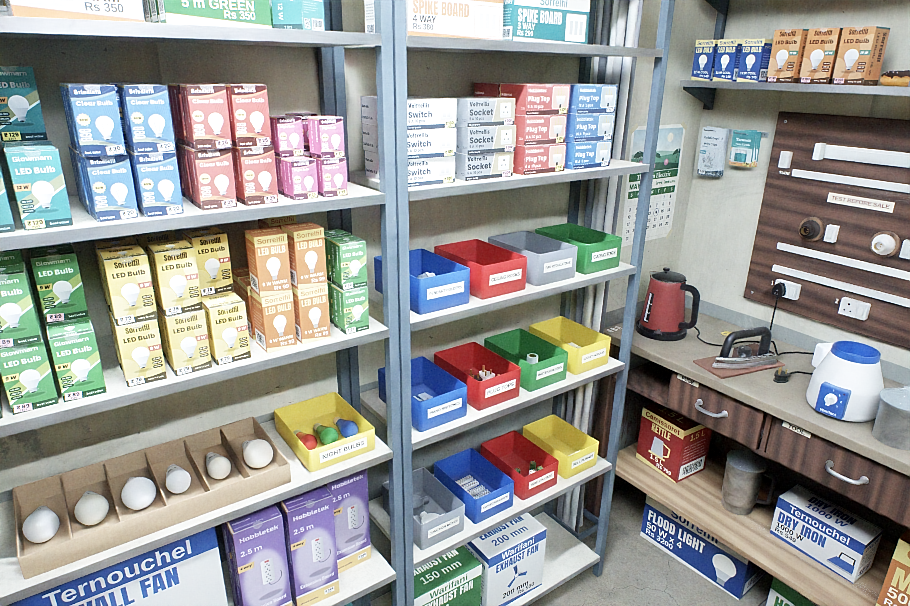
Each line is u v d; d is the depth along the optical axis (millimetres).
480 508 1785
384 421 1621
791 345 2170
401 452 1515
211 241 1180
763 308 2240
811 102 1968
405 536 1600
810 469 1738
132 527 1177
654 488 2283
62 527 1210
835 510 1952
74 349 1029
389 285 1334
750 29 2077
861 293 1932
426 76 1568
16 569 1112
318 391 1664
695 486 2298
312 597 1509
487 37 1314
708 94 2192
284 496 1336
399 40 1177
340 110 1434
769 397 1817
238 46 1288
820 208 1992
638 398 2619
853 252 1938
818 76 1760
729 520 2124
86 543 1134
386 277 1330
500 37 1334
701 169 2276
